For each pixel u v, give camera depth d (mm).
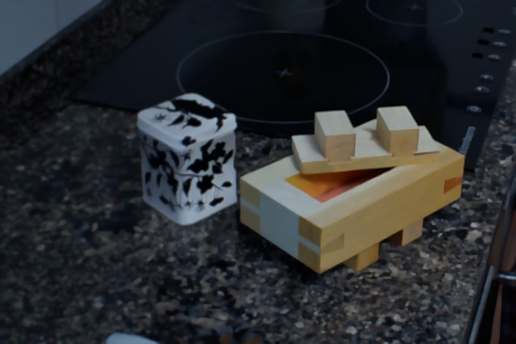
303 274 961
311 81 1313
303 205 925
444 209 1081
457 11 1569
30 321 864
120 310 890
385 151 996
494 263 1201
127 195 1055
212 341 866
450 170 1019
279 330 886
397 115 1008
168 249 978
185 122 993
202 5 1516
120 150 1135
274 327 889
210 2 1529
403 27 1496
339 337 885
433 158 1008
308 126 1206
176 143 969
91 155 1120
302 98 1269
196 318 891
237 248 989
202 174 1005
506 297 1334
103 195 1051
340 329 895
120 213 1025
